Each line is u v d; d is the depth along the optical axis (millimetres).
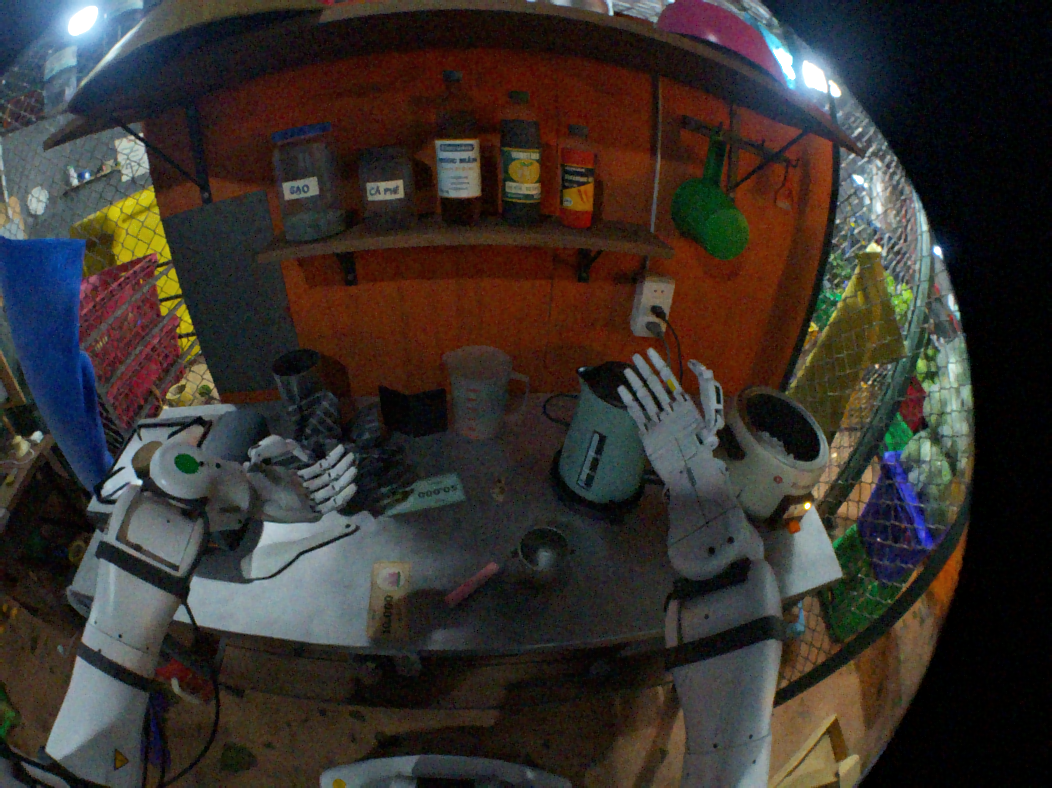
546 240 591
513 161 541
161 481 367
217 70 365
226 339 906
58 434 888
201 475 402
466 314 854
